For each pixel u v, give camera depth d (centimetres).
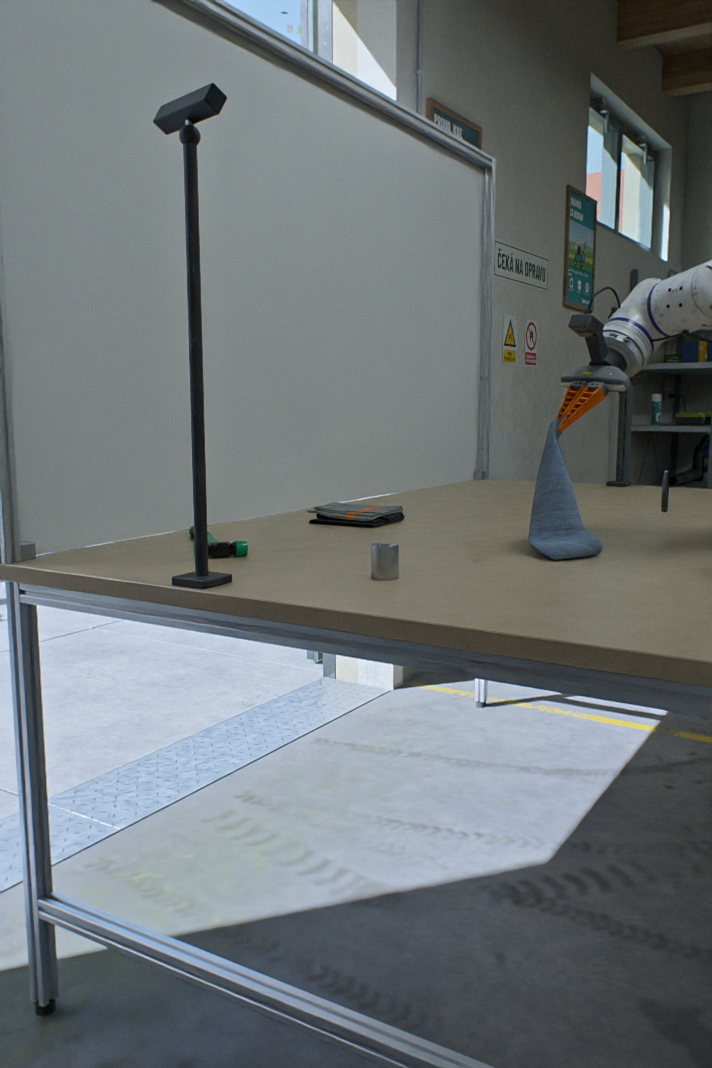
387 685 330.6
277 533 175.1
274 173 196.1
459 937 177.0
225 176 182.6
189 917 183.7
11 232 141.1
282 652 379.7
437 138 256.1
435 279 264.3
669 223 590.8
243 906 187.7
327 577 130.8
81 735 284.8
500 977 164.7
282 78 195.9
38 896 150.4
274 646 389.1
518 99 379.3
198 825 223.8
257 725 292.5
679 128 592.5
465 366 286.4
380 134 232.0
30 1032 150.3
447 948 173.5
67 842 214.6
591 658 94.5
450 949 173.1
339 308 222.0
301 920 182.9
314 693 324.7
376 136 230.4
